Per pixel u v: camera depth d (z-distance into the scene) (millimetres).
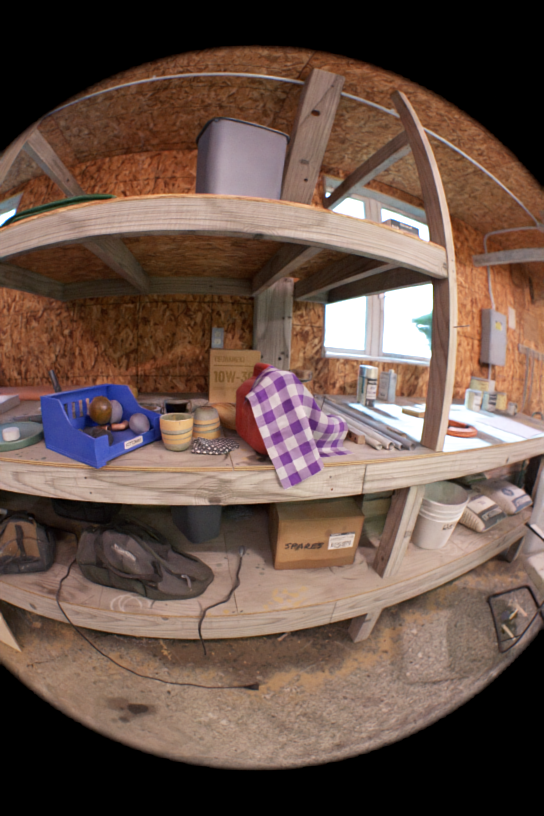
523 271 2003
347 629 1157
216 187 677
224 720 623
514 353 2137
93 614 742
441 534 1069
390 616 1199
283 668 939
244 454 781
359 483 777
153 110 848
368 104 738
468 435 974
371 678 811
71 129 754
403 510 906
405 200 1652
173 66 457
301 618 883
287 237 627
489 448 875
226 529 1328
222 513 1453
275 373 753
